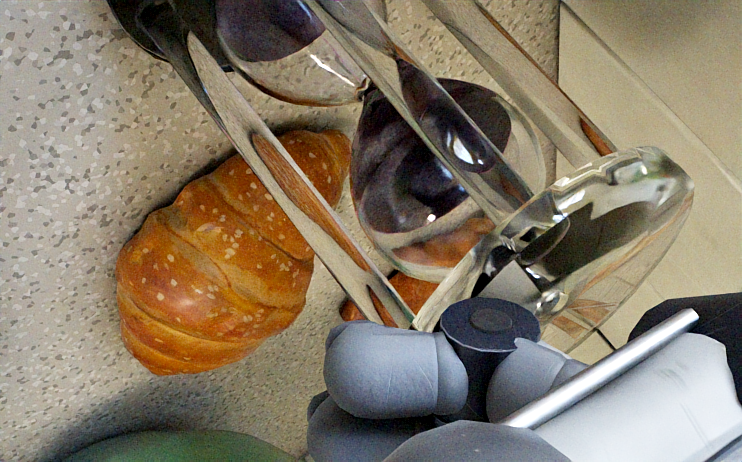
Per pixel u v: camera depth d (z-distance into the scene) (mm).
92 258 320
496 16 352
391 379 107
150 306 315
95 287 335
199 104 290
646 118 365
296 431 595
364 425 120
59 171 276
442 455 60
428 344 108
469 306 114
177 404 456
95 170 286
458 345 107
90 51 247
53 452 417
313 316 470
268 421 550
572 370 103
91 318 350
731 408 71
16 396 361
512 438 62
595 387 71
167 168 306
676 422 69
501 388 106
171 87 277
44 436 400
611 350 632
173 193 319
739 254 371
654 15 310
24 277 306
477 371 108
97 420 418
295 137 320
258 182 309
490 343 107
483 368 108
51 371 362
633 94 361
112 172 291
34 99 248
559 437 66
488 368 108
